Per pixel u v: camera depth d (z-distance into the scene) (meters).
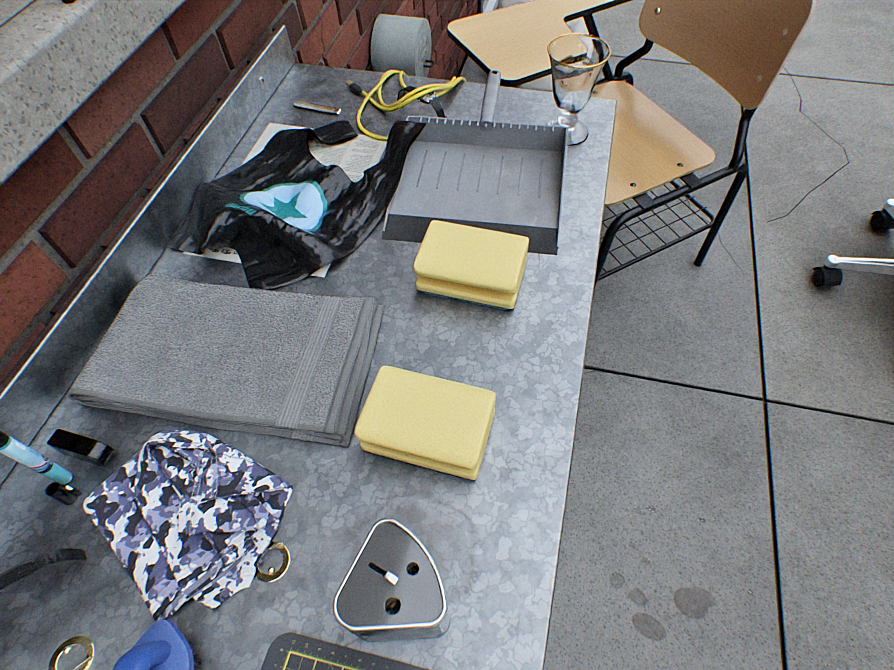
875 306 1.747
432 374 0.668
